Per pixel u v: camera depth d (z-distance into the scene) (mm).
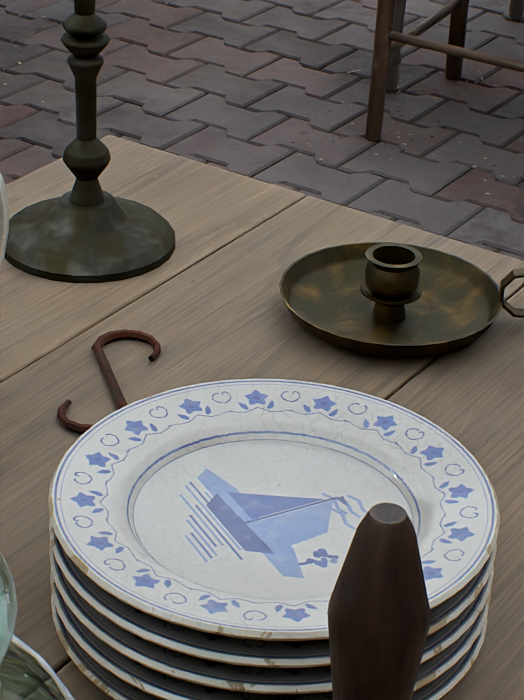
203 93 3465
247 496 734
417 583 460
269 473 750
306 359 958
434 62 3674
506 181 3142
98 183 1054
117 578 663
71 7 3899
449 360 964
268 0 3998
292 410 781
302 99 3454
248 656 644
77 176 1045
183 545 702
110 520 701
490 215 3004
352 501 734
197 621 640
